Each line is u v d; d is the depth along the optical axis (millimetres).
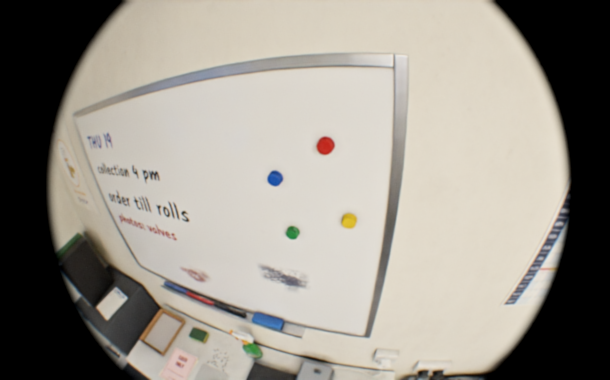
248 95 414
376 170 418
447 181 397
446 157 377
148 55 432
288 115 413
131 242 911
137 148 576
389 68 327
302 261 592
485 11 236
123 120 542
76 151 756
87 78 524
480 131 335
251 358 964
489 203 388
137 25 396
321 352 906
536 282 430
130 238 893
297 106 401
